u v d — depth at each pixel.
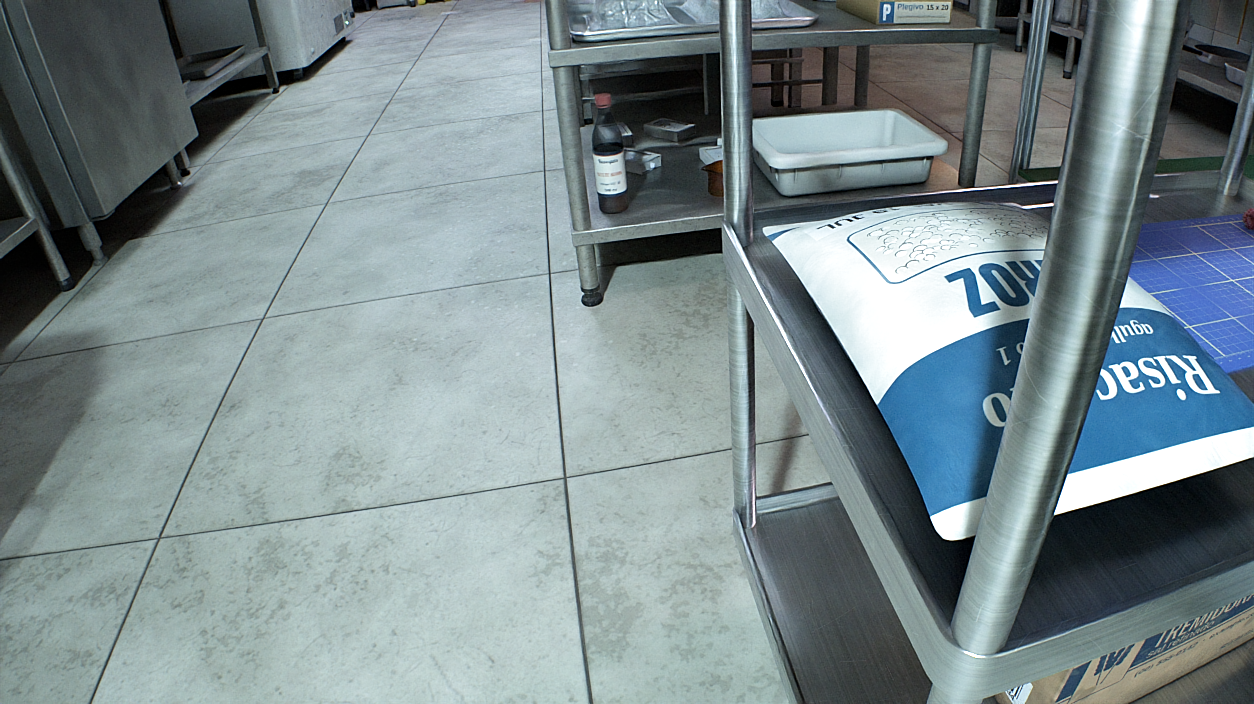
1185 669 0.640
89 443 1.130
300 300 1.549
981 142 2.371
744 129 0.575
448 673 0.821
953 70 3.196
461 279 1.615
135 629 0.825
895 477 0.404
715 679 0.829
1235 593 0.334
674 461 1.137
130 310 1.526
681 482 1.100
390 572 0.943
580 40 1.257
